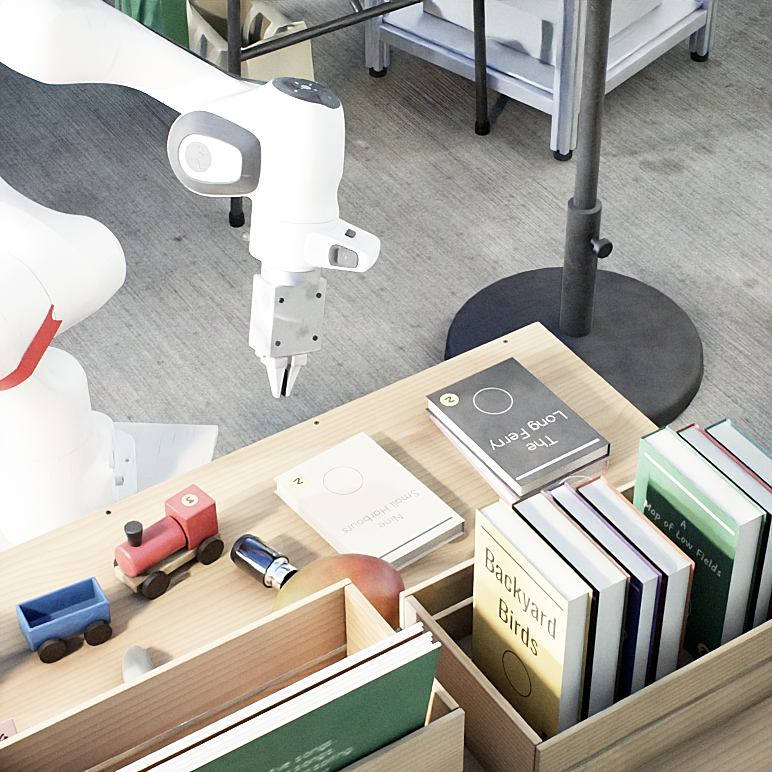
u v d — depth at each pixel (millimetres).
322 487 2165
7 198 2024
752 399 3418
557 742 1759
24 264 2009
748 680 1901
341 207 3883
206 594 2069
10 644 2017
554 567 1758
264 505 2172
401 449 2241
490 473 2189
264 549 2063
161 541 2048
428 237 3801
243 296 3663
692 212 3855
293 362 1976
